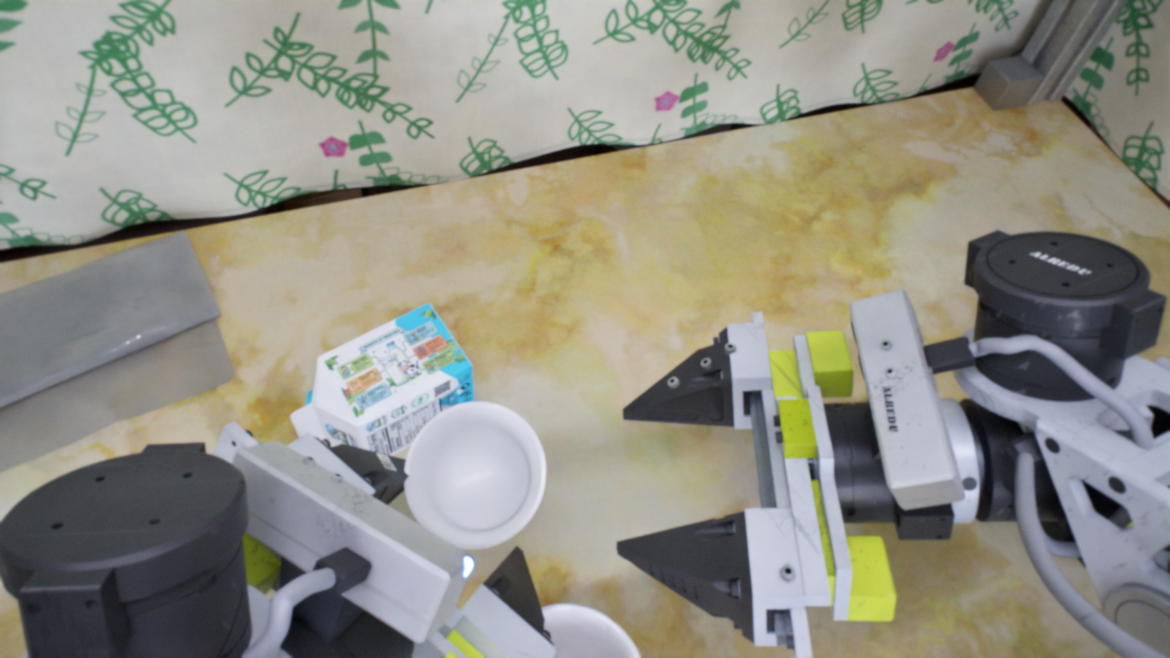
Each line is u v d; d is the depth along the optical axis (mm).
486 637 336
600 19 652
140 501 225
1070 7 759
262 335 615
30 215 630
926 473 314
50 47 538
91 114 585
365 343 544
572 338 626
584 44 667
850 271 679
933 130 791
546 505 544
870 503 376
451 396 550
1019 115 811
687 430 582
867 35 747
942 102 818
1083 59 785
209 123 609
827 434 379
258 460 285
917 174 753
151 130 606
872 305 367
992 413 376
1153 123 740
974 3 750
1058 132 798
